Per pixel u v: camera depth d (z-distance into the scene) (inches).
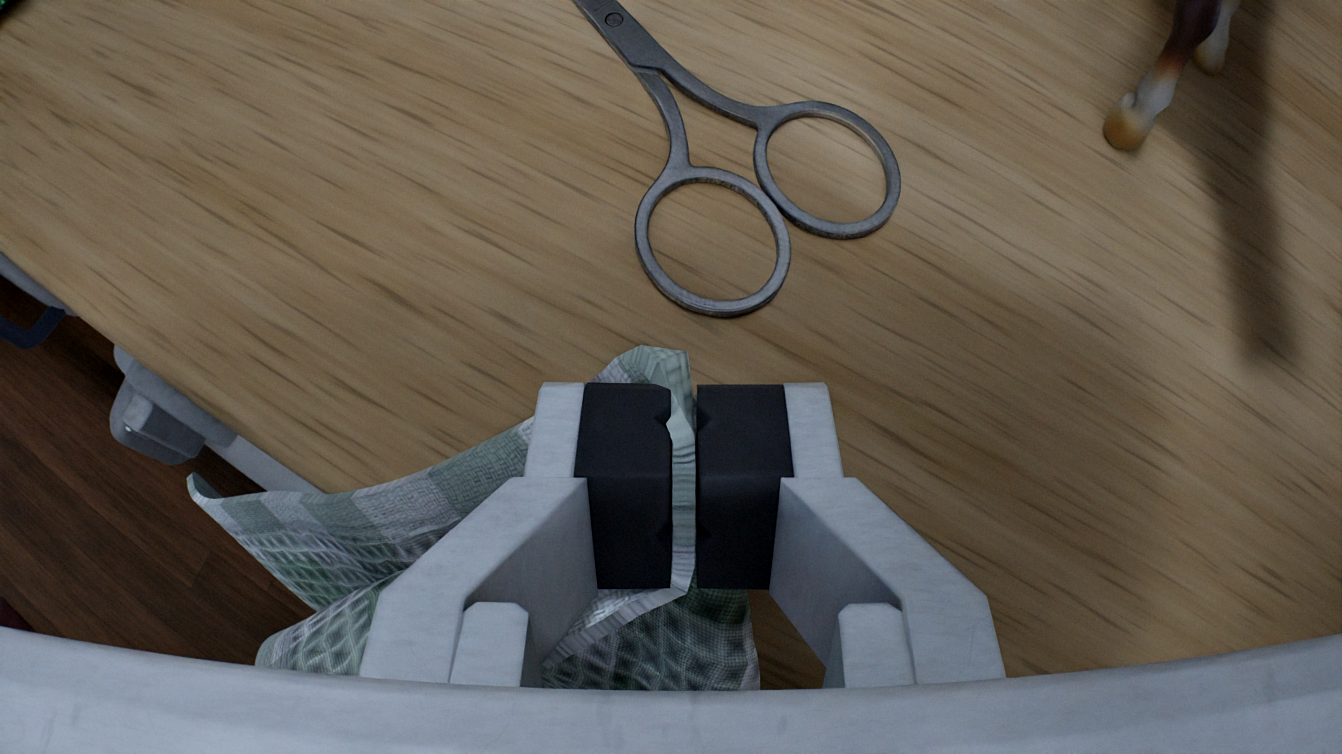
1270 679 2.38
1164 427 6.96
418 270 7.22
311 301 7.15
